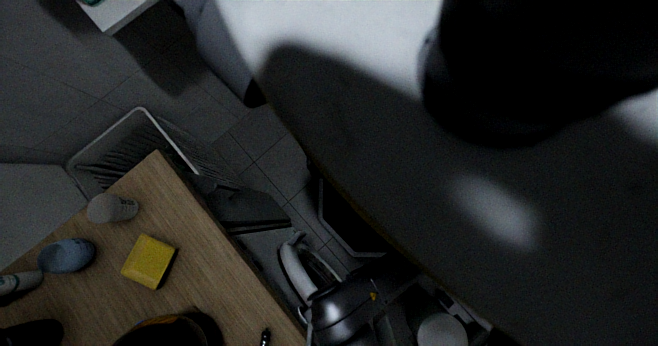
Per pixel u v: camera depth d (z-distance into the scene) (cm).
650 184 10.4
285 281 77.4
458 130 11.0
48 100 82.0
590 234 10.1
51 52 74.0
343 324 33.5
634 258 9.9
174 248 55.4
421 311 118.0
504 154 10.9
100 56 82.4
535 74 6.6
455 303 133.6
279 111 12.7
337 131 11.4
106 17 65.5
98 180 104.8
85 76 83.7
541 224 10.3
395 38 12.2
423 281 136.4
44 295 56.9
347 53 12.2
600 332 9.5
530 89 6.9
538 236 10.2
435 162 11.0
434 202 10.6
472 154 10.9
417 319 115.6
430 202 10.6
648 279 9.7
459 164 10.9
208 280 55.7
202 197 69.2
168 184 60.3
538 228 10.2
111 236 58.6
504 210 10.4
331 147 11.4
